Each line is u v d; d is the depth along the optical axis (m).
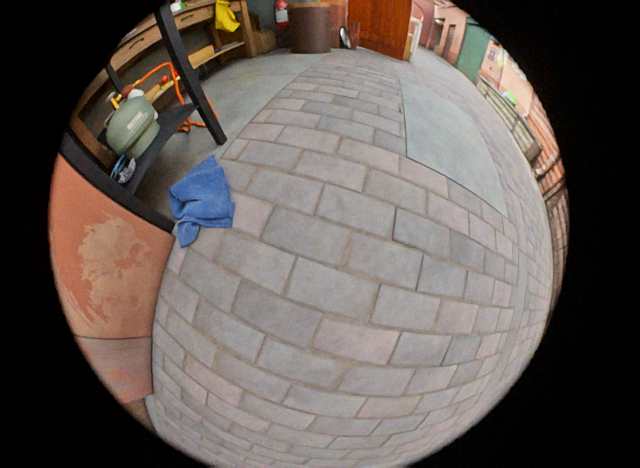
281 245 0.403
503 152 0.548
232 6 0.364
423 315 0.317
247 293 0.366
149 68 0.451
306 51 0.964
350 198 0.437
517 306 0.217
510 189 0.431
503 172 0.472
